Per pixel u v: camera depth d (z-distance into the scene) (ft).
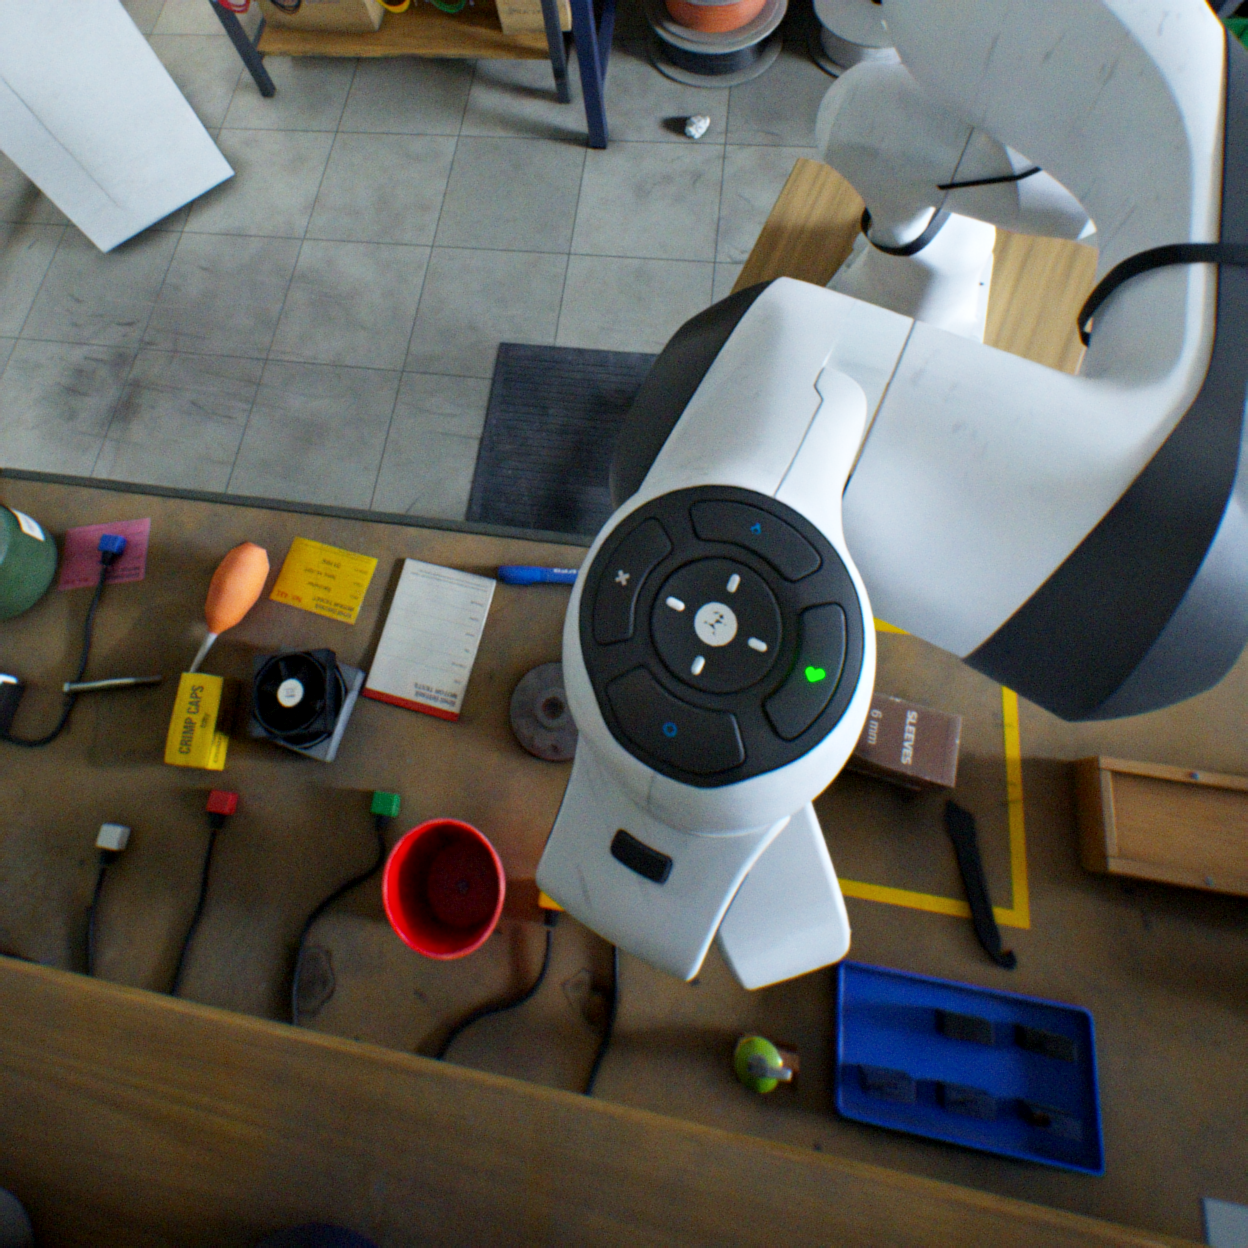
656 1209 1.441
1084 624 0.858
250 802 3.257
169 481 6.999
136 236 8.104
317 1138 1.544
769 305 1.021
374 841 3.143
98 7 6.376
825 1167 1.434
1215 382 0.946
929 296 3.148
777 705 0.743
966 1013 2.702
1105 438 0.894
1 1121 1.621
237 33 7.926
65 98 6.710
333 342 7.328
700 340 1.036
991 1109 2.533
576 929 2.945
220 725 3.302
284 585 3.585
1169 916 2.740
